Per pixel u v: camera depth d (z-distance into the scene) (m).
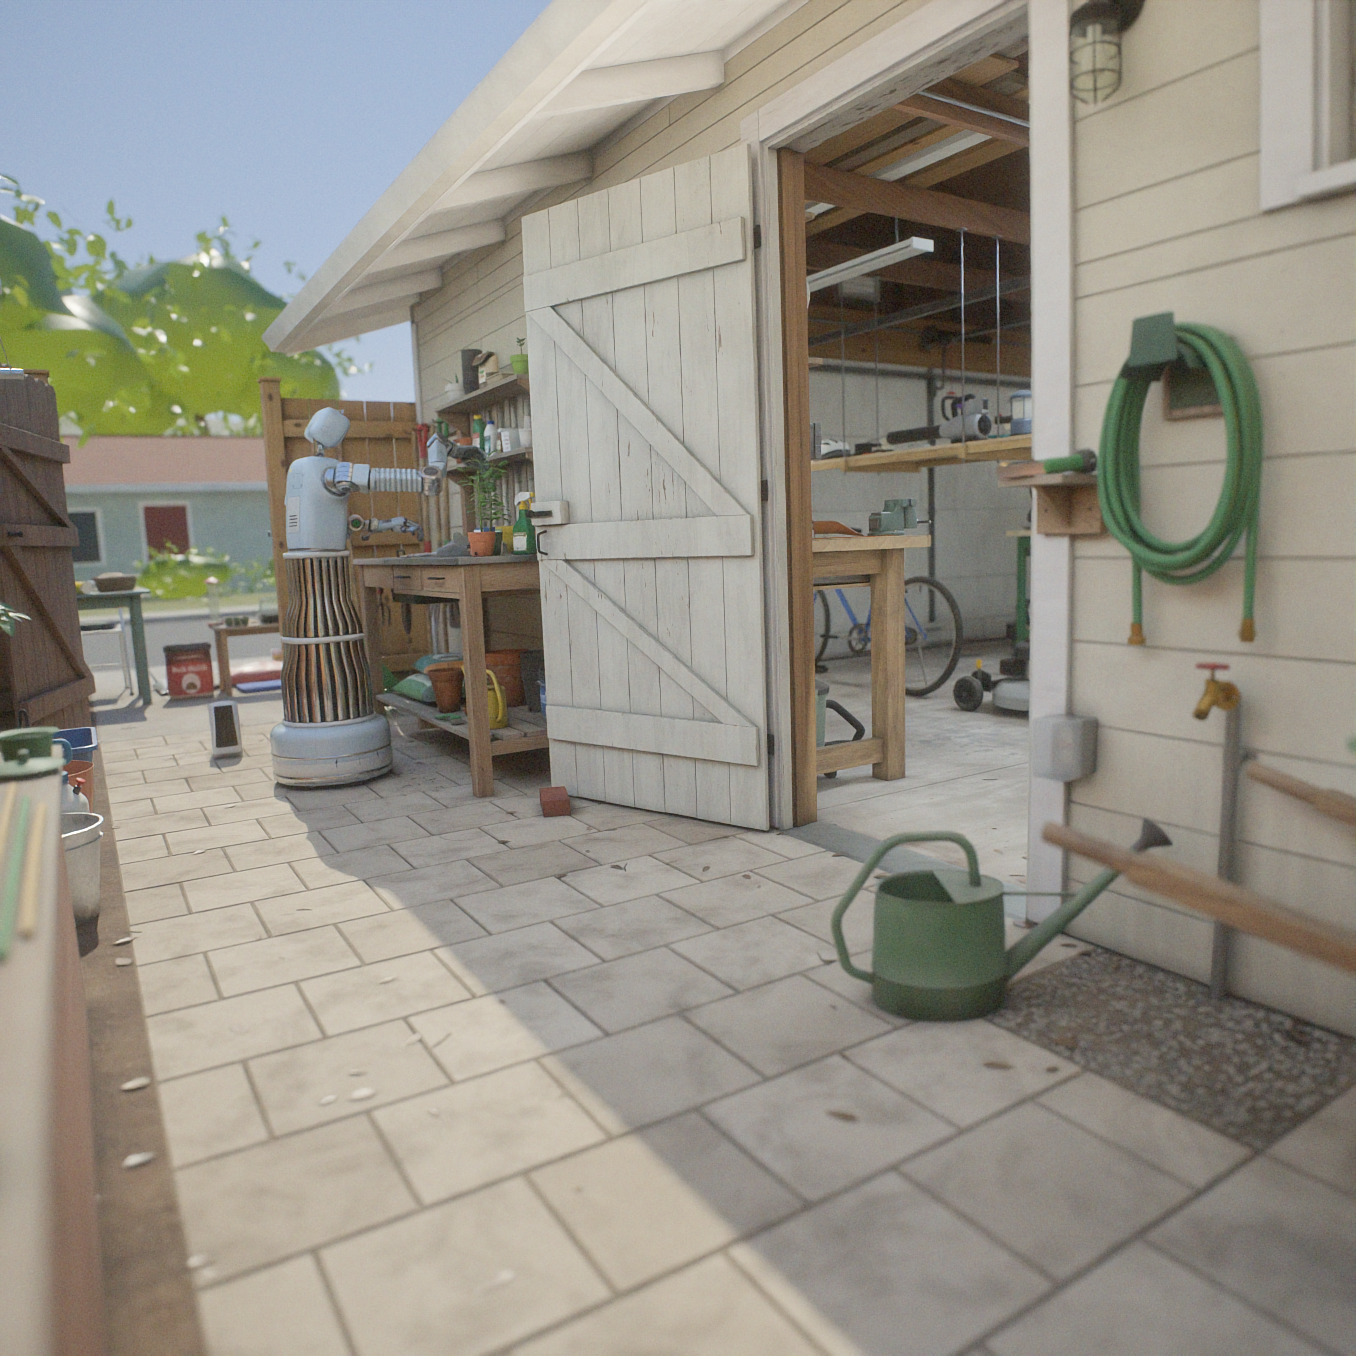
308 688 3.854
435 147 2.917
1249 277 1.726
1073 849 1.413
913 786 3.592
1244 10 1.668
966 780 3.648
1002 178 6.719
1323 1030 1.748
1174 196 1.824
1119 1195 1.335
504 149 3.270
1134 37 1.848
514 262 4.371
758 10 2.672
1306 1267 1.176
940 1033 1.809
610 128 3.458
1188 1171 1.378
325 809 3.556
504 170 3.509
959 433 4.944
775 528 2.977
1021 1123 1.517
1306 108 1.589
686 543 3.092
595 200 3.155
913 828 3.083
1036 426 2.130
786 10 2.679
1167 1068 1.656
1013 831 3.010
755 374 2.888
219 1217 1.353
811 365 3.330
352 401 5.492
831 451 5.751
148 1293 1.206
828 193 4.233
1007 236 4.838
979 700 4.963
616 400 3.189
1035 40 2.012
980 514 7.965
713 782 3.179
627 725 3.348
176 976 2.162
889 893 1.987
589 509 3.349
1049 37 1.983
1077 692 2.137
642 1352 1.105
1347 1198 1.295
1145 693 1.998
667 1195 1.383
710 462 3.019
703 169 2.891
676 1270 1.239
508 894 2.628
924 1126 1.522
